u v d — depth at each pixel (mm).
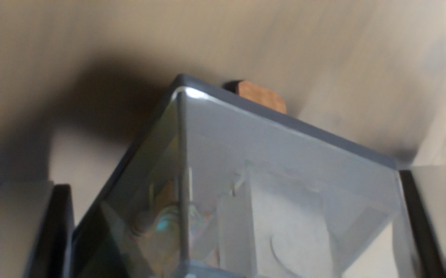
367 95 135
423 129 139
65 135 137
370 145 141
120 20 126
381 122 138
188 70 131
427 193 128
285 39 129
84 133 137
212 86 118
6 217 127
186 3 125
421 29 129
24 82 131
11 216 128
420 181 131
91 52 129
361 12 127
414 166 135
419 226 123
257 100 131
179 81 116
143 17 126
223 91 119
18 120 135
